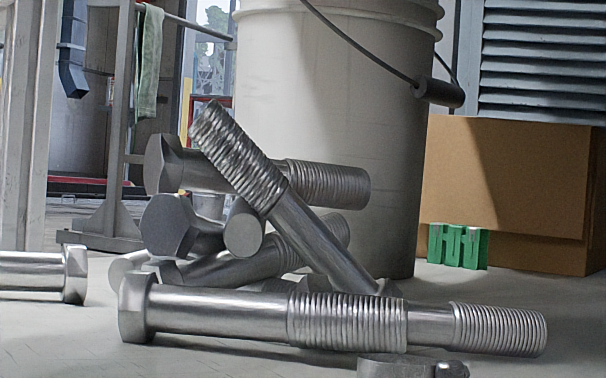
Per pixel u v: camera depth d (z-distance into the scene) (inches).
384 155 36.73
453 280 39.92
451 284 38.13
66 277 23.10
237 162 21.02
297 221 21.34
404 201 37.61
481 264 46.86
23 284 22.90
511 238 49.20
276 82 36.72
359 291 21.65
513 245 49.15
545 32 80.83
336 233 24.53
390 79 36.66
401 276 37.88
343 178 24.06
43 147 33.60
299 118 36.30
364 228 36.51
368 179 24.46
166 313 19.10
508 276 44.40
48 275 23.08
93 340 19.09
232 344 20.37
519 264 49.00
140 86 165.99
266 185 21.14
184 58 477.74
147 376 16.42
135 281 19.18
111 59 490.26
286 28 36.52
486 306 21.48
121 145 149.54
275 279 23.50
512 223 48.38
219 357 18.81
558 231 47.44
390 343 18.57
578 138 47.70
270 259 23.21
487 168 49.28
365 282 21.73
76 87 380.50
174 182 21.77
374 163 36.54
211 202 269.41
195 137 21.05
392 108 36.80
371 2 36.17
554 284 42.30
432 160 50.46
